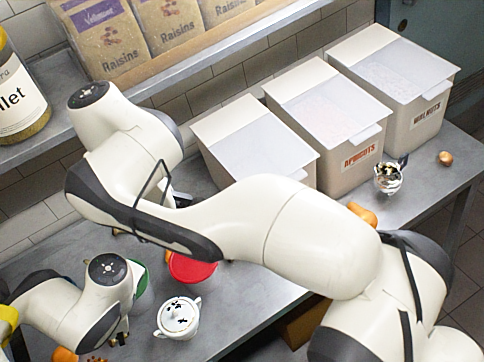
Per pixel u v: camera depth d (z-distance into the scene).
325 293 0.519
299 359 1.846
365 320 0.519
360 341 0.509
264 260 0.546
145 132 0.664
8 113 0.916
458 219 1.685
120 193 0.618
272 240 0.527
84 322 0.826
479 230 2.281
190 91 1.413
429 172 1.444
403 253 0.546
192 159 1.563
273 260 0.534
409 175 1.449
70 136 0.994
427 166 1.459
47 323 0.830
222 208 0.559
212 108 1.501
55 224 1.446
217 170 1.369
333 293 0.511
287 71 1.579
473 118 2.542
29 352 1.291
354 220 0.522
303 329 1.775
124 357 1.237
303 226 0.514
